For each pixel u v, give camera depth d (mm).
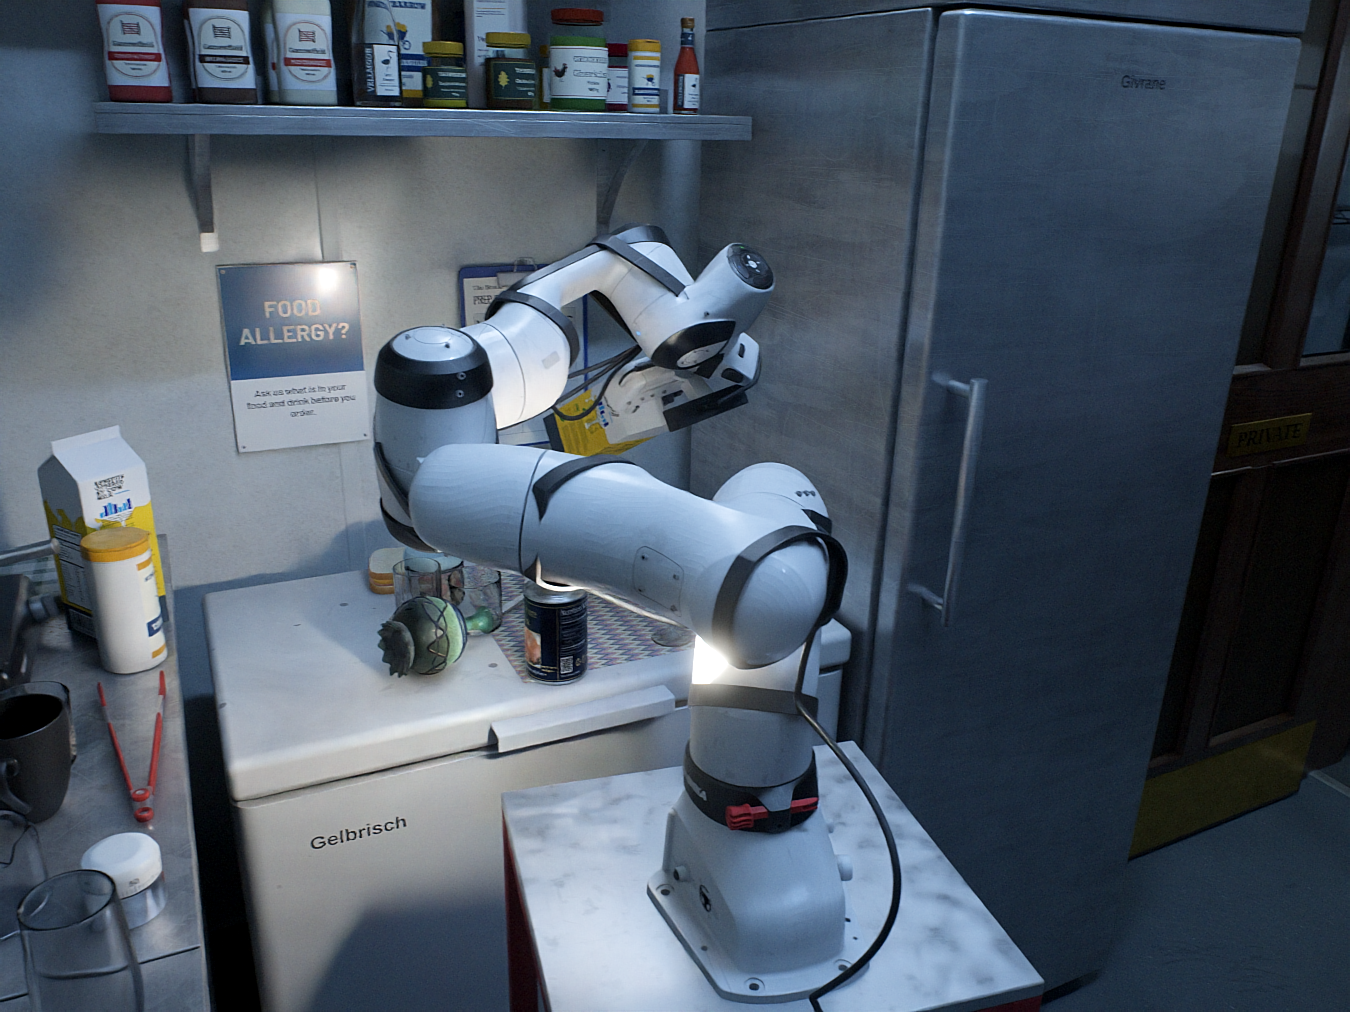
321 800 1260
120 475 1305
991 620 1547
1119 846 1894
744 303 1247
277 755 1218
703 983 878
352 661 1421
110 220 1524
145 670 1286
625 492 849
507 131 1433
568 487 853
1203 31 1358
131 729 1165
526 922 987
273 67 1493
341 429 1759
